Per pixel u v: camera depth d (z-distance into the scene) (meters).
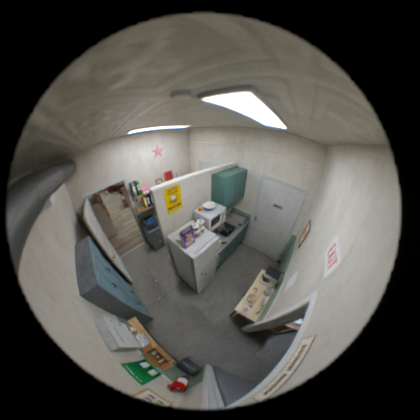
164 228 1.813
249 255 3.169
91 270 0.867
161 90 0.333
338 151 0.693
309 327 0.261
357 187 0.333
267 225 2.739
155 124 1.435
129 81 0.189
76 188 1.569
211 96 0.422
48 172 0.365
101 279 0.928
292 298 0.770
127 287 1.843
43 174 0.287
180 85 0.314
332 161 0.927
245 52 0.092
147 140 2.423
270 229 2.718
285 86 0.203
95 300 0.742
